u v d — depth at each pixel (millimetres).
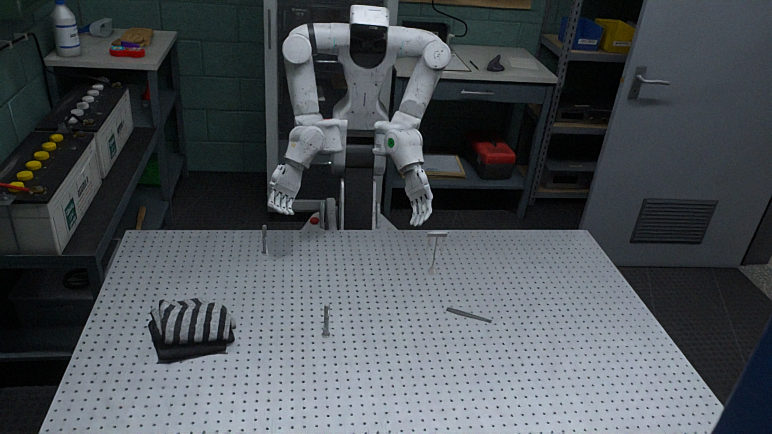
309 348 1460
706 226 3137
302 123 1991
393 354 1468
